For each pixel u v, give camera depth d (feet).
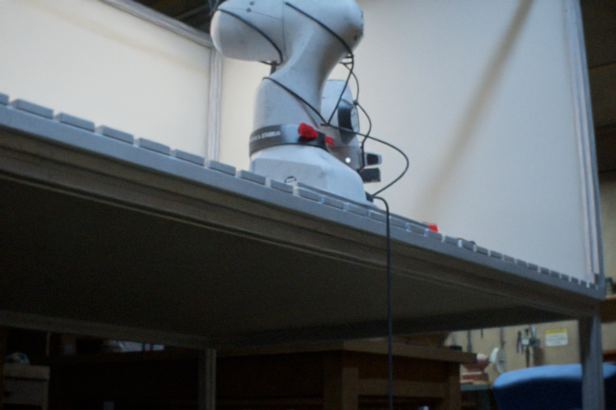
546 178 6.822
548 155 6.846
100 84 8.352
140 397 12.018
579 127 6.602
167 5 16.052
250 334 8.372
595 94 20.190
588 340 6.203
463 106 7.464
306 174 4.186
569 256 6.570
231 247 4.373
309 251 3.837
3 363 7.692
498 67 7.300
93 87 8.279
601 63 18.398
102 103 8.340
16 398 16.344
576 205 6.608
